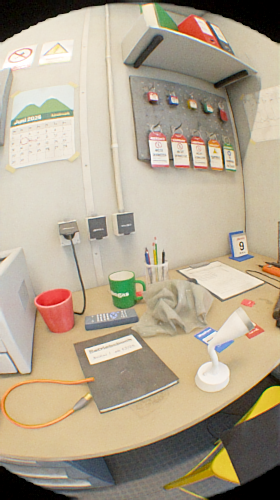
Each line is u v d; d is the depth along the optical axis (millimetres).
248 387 274
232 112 869
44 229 671
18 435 175
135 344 428
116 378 330
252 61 515
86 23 413
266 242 913
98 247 758
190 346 417
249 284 650
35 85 494
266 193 843
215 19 434
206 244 950
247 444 196
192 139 762
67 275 739
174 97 669
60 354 415
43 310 459
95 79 578
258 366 308
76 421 237
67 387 316
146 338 466
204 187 877
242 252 930
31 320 498
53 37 402
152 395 296
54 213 672
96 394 290
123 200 756
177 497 276
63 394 297
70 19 362
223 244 995
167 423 232
